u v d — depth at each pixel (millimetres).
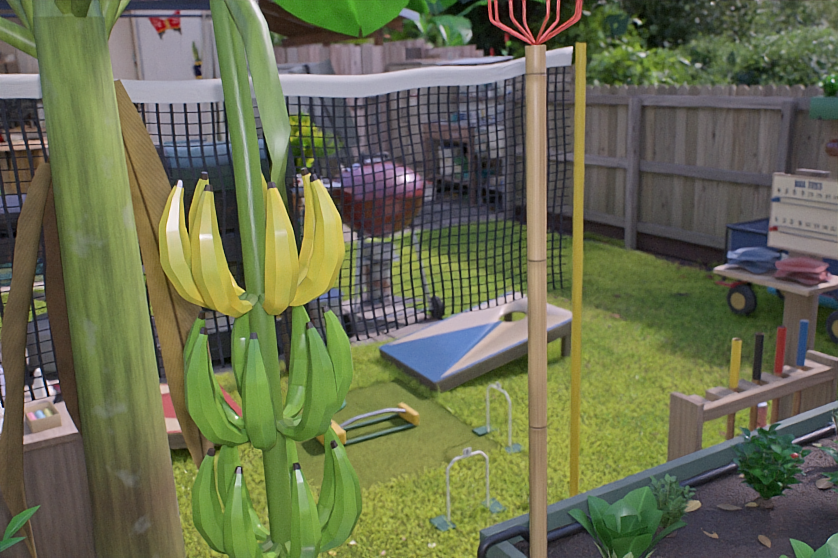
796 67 13244
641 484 1519
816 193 2864
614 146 6664
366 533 2690
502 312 4399
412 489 2974
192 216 921
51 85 1195
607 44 21607
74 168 1223
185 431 1606
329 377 867
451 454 3232
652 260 6250
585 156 6937
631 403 3654
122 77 8988
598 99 6686
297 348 989
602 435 3325
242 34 810
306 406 883
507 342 4035
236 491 874
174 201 848
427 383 3870
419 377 3932
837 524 1408
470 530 2698
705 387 3803
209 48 6263
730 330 4585
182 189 852
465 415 3589
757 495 1513
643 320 4794
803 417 1749
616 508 1284
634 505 1296
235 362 987
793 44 13065
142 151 1359
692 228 6082
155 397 1383
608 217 6805
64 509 2364
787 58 12758
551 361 4189
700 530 1404
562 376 3972
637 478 1518
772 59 13152
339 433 3303
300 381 988
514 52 22001
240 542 877
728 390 2255
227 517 873
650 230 6404
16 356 1317
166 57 9005
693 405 2136
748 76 13486
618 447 3235
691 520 1441
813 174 2869
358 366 4188
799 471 1408
